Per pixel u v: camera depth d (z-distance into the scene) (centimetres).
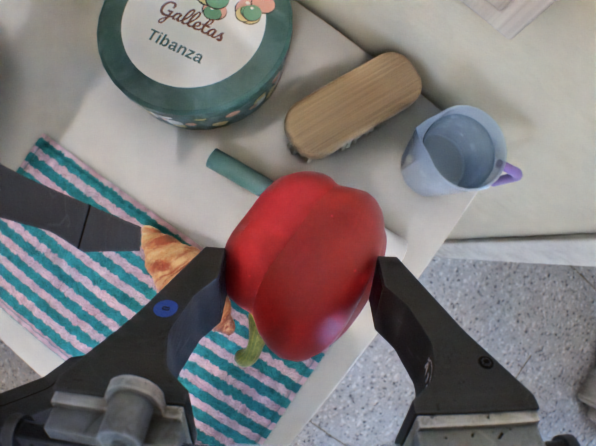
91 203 41.0
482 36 31.1
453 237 82.6
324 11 43.6
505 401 11.5
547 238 51.5
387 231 39.2
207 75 36.2
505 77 33.3
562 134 34.0
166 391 11.4
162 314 14.0
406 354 15.5
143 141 42.2
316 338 16.1
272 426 40.6
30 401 12.7
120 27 36.1
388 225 43.0
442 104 44.3
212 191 42.2
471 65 35.2
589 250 44.7
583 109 29.5
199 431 40.1
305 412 41.3
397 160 43.5
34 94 41.8
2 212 11.1
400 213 43.1
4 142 41.3
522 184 46.4
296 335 16.0
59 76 42.1
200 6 36.6
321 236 16.9
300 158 42.9
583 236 44.3
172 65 36.1
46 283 40.2
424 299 15.5
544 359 130.4
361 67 39.4
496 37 30.1
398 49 40.9
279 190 18.2
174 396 11.3
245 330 41.1
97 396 11.1
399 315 15.7
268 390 40.8
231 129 42.7
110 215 13.4
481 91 37.4
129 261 40.9
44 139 41.2
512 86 33.7
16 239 40.3
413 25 35.9
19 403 12.6
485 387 11.9
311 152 38.6
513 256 64.5
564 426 129.2
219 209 42.2
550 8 24.0
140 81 35.9
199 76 36.2
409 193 43.3
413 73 39.7
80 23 42.6
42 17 42.4
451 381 12.2
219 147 42.6
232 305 41.2
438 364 12.8
